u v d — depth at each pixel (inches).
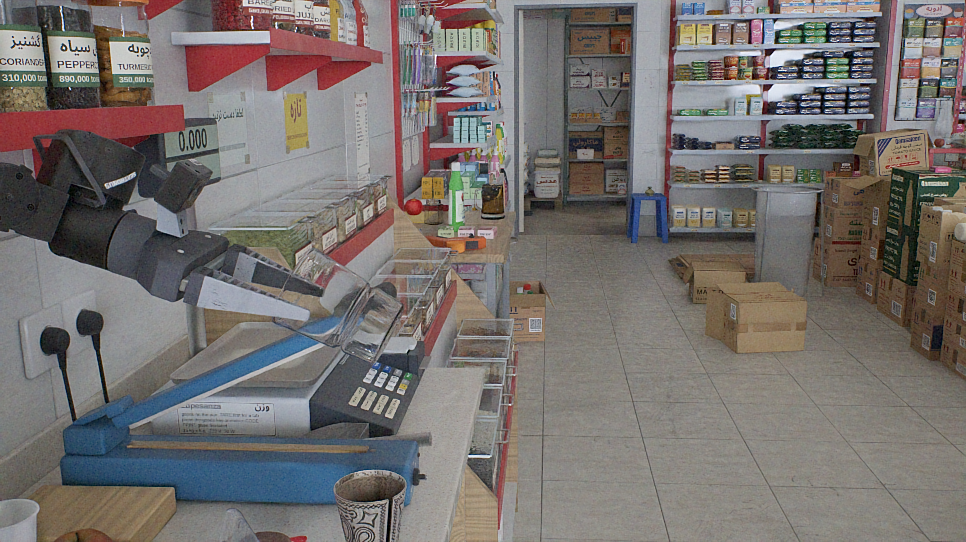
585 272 255.09
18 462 43.06
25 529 34.04
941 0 277.32
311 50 70.59
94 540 34.11
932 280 169.52
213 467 41.33
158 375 58.48
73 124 35.36
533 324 185.66
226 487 41.49
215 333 64.63
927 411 144.03
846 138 291.71
